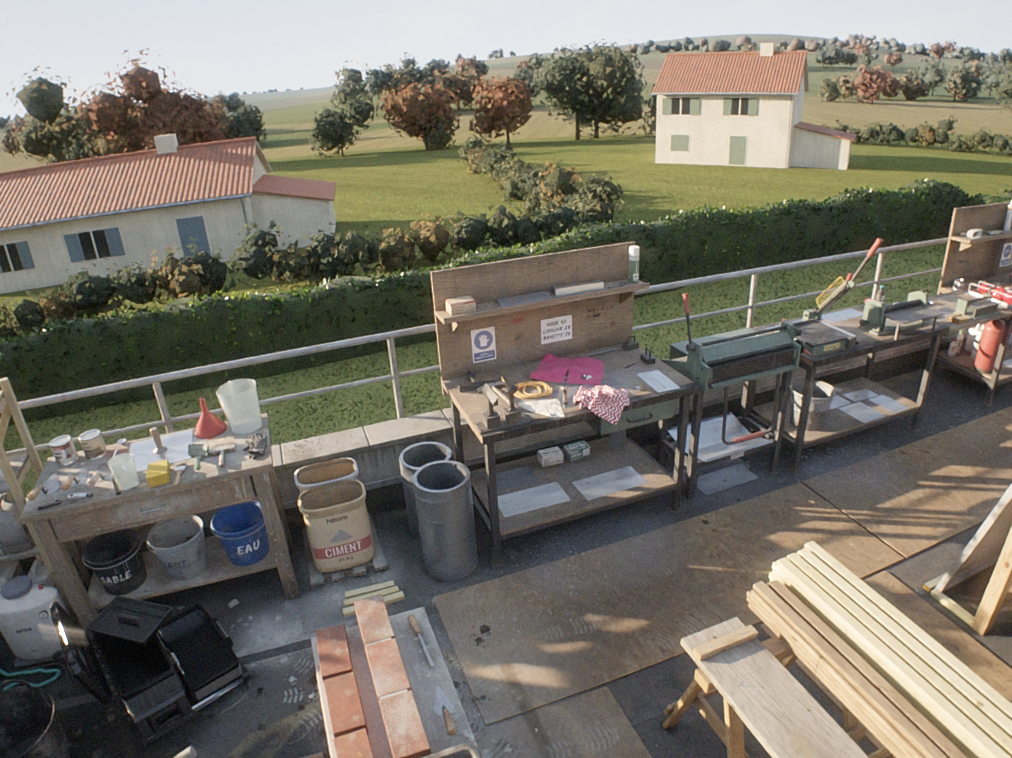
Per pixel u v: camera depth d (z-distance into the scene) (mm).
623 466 3947
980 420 4503
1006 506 2638
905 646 1938
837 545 3449
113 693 2476
